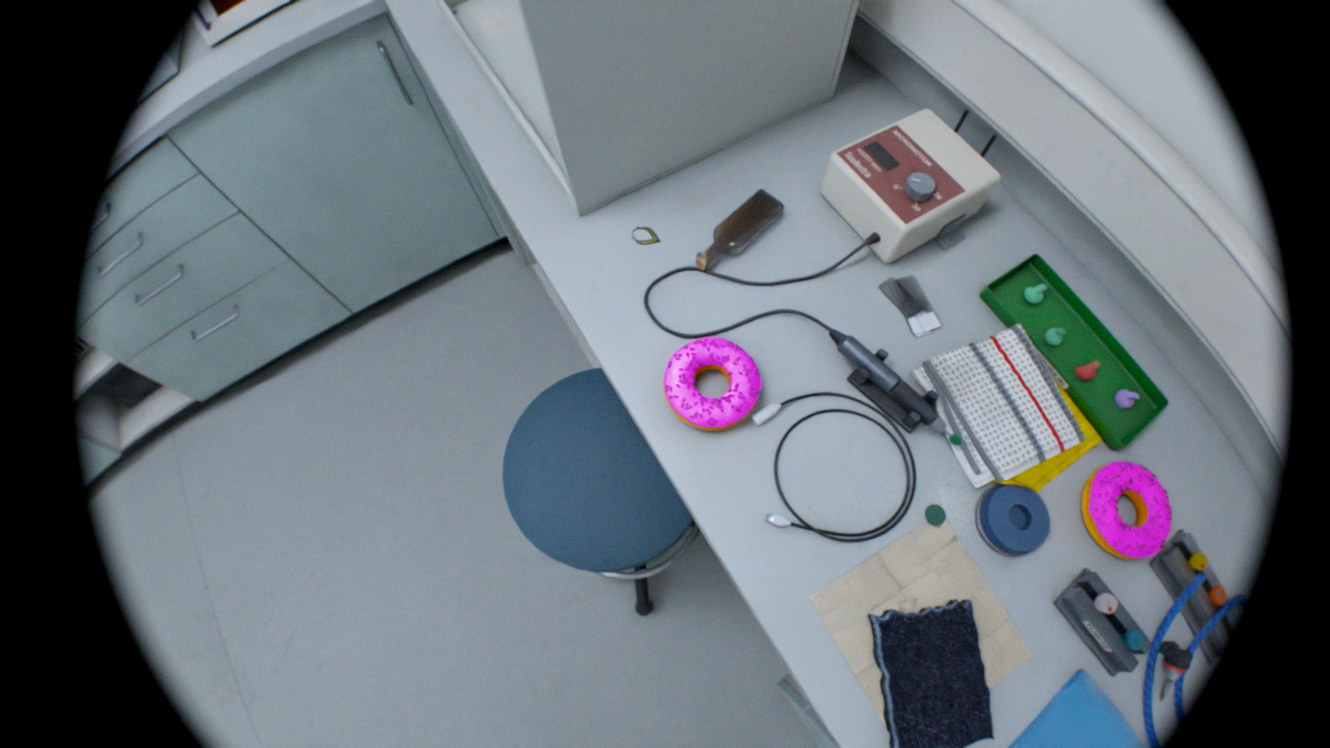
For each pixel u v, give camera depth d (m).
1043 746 0.439
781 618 0.498
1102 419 0.567
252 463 1.469
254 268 1.216
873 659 0.481
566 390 0.883
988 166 0.615
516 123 0.740
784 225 0.672
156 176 0.892
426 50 0.822
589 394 0.879
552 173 0.688
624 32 0.491
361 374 1.577
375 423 1.516
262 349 1.433
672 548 1.379
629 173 0.662
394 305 1.668
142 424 1.392
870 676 0.475
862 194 0.611
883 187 0.600
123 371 1.289
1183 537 0.492
